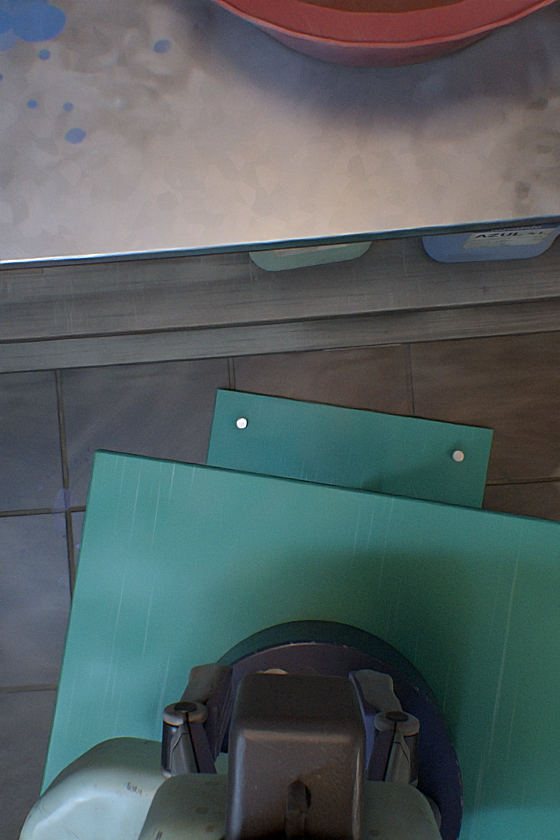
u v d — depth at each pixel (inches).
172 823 5.58
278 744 5.22
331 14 12.84
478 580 19.65
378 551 19.80
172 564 20.15
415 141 16.59
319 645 18.14
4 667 52.74
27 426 52.38
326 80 16.69
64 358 48.30
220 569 20.07
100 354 48.15
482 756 19.71
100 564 20.28
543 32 16.39
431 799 17.95
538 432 50.17
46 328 32.06
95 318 31.92
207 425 51.59
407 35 12.71
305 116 16.73
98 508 20.26
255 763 5.22
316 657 18.15
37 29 17.05
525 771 19.65
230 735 5.28
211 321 31.61
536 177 16.44
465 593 19.67
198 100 16.88
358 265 31.18
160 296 31.73
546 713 19.59
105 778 12.97
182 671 20.18
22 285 32.09
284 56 16.74
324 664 18.14
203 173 16.90
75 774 13.16
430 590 19.73
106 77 17.00
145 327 31.79
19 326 32.13
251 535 20.01
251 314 31.49
